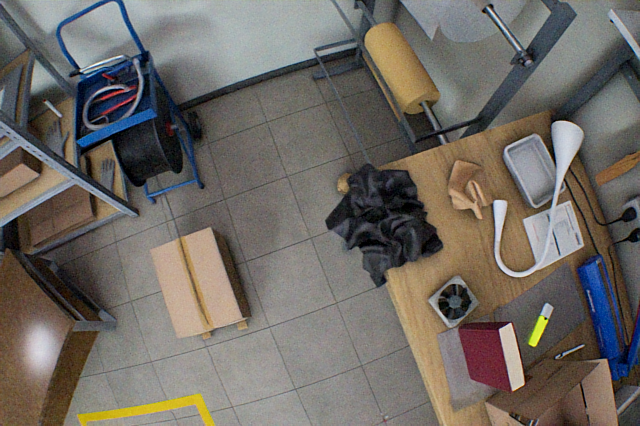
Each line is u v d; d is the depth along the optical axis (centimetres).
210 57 165.1
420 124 196.6
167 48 145.5
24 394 109.8
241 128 193.9
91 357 158.7
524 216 90.5
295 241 178.8
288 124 194.8
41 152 95.1
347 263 176.5
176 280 145.6
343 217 91.7
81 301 151.9
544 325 80.9
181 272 146.5
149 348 162.5
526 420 74.6
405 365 163.8
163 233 178.3
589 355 79.6
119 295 168.9
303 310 170.4
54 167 106.6
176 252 148.7
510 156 94.6
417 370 163.0
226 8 138.0
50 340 119.1
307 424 155.2
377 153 191.4
